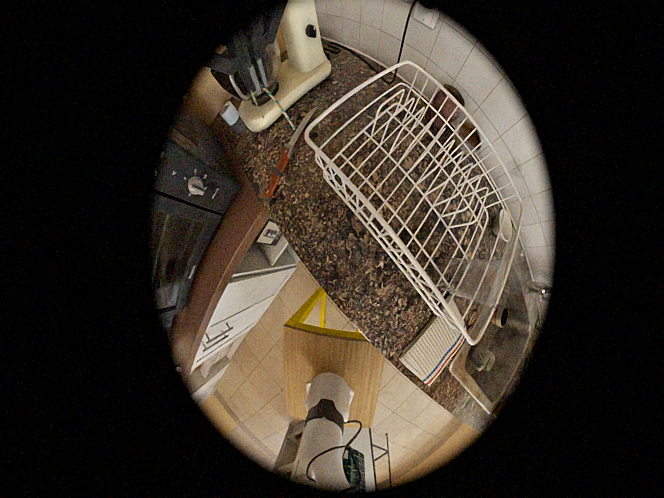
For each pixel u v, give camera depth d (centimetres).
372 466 52.9
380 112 30.1
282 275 81.6
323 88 30.9
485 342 40.2
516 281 27.4
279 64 20.8
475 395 22.5
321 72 28.0
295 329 37.1
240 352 105.9
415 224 27.4
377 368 36.0
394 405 102.8
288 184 28.0
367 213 27.5
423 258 26.8
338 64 32.3
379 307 25.9
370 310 25.8
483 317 25.2
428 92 29.3
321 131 29.3
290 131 29.4
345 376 35.7
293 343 36.5
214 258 26.2
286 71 27.9
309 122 29.6
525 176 18.0
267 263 63.2
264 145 29.0
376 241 27.0
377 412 102.0
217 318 38.2
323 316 99.1
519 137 15.0
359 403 34.6
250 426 93.3
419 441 94.7
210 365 56.4
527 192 19.2
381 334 25.3
